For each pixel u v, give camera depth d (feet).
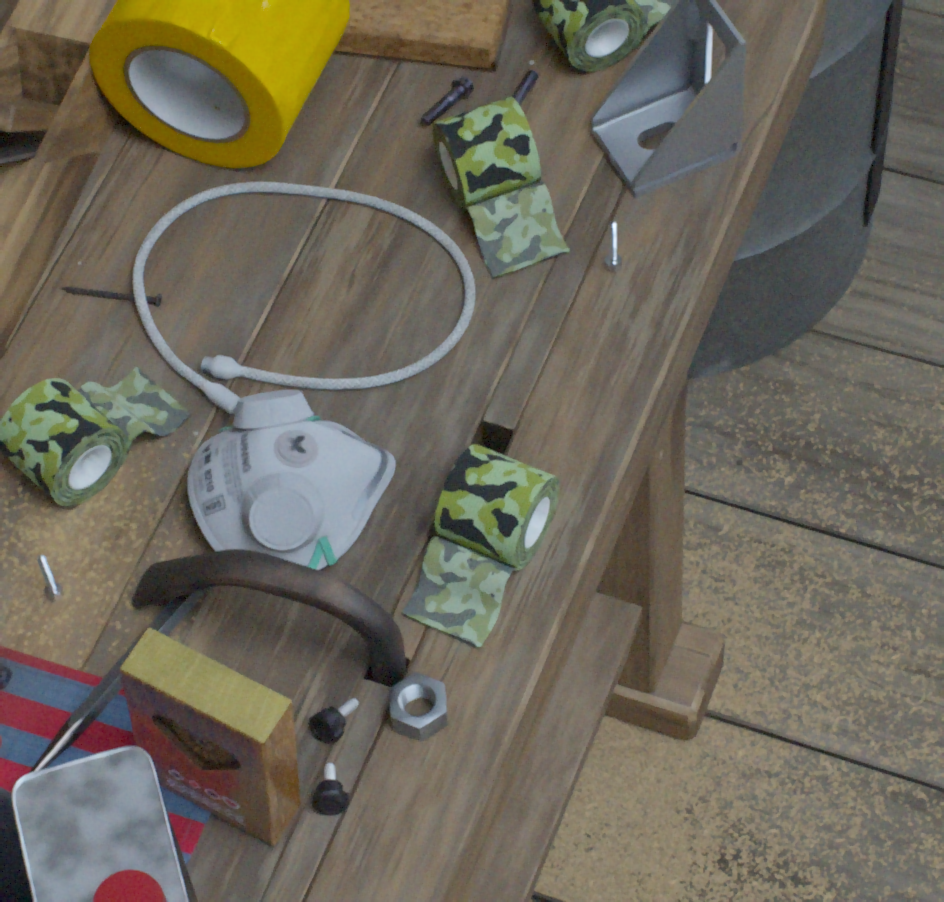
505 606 4.732
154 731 4.342
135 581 4.806
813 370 8.365
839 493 8.112
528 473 4.682
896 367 8.353
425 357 5.016
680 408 6.597
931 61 9.028
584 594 4.852
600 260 5.141
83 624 4.763
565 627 4.769
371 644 4.546
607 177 5.252
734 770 7.622
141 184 5.312
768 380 8.355
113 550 4.845
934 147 8.824
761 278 8.011
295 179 5.296
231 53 4.979
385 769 4.570
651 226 5.179
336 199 5.262
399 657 4.593
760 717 7.711
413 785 4.550
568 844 7.526
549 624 4.707
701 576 7.980
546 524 4.780
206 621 4.751
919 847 7.459
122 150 5.368
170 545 4.842
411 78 5.423
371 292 5.131
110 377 5.057
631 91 5.257
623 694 7.574
